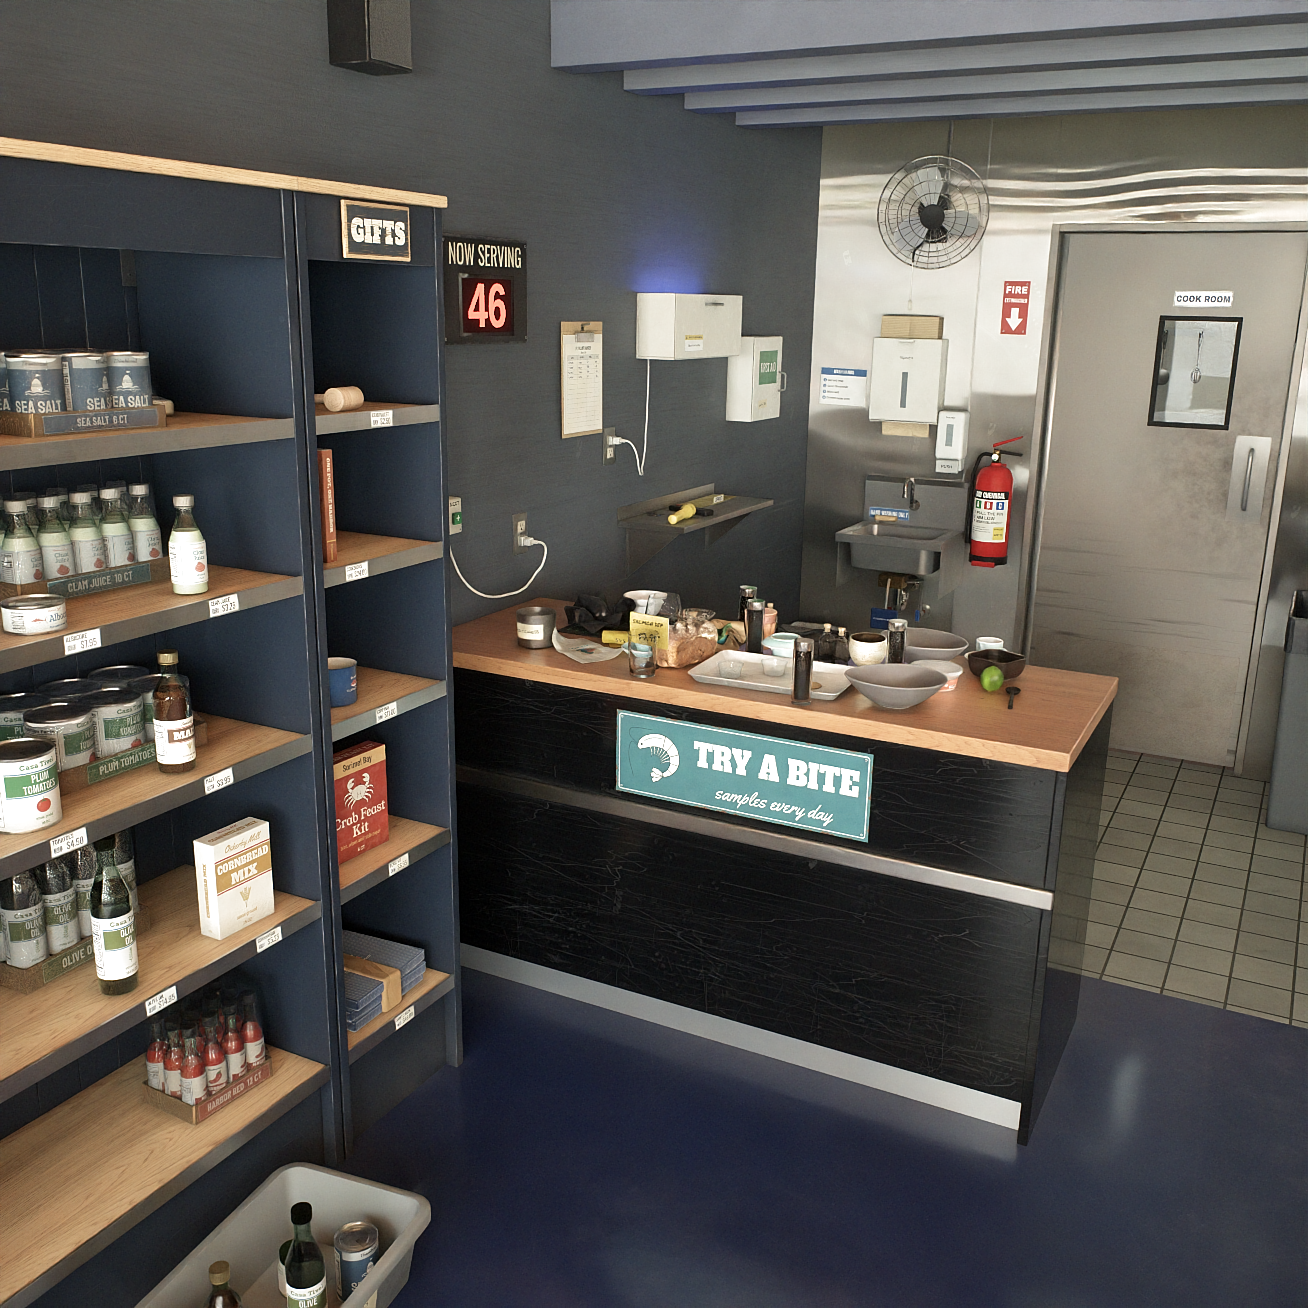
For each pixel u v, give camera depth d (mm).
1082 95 3934
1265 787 4884
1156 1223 2530
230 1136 2351
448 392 3227
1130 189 4699
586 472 3885
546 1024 3186
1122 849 4293
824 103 3935
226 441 2109
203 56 2417
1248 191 4528
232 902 2339
